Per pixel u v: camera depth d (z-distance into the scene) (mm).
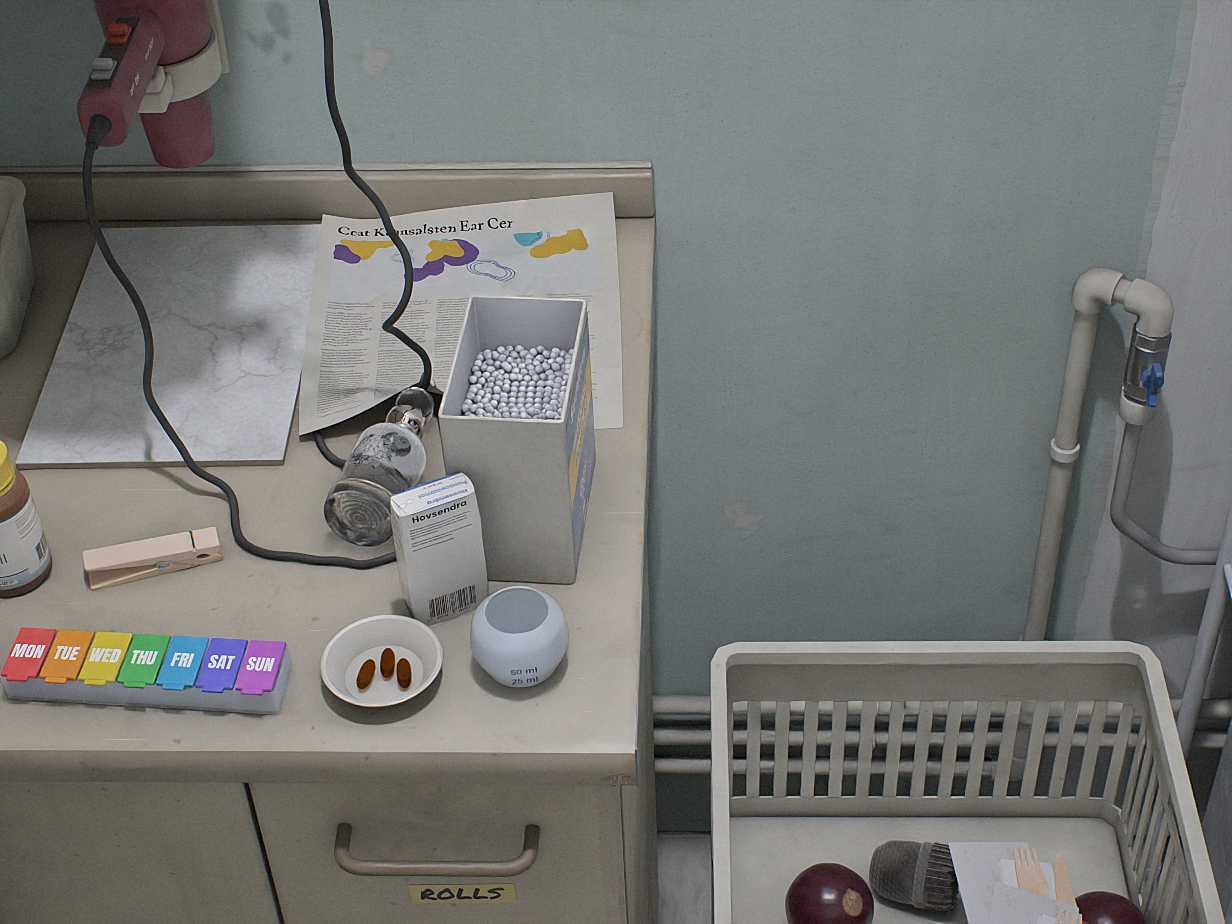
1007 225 1658
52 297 1595
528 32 1549
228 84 1593
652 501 1894
